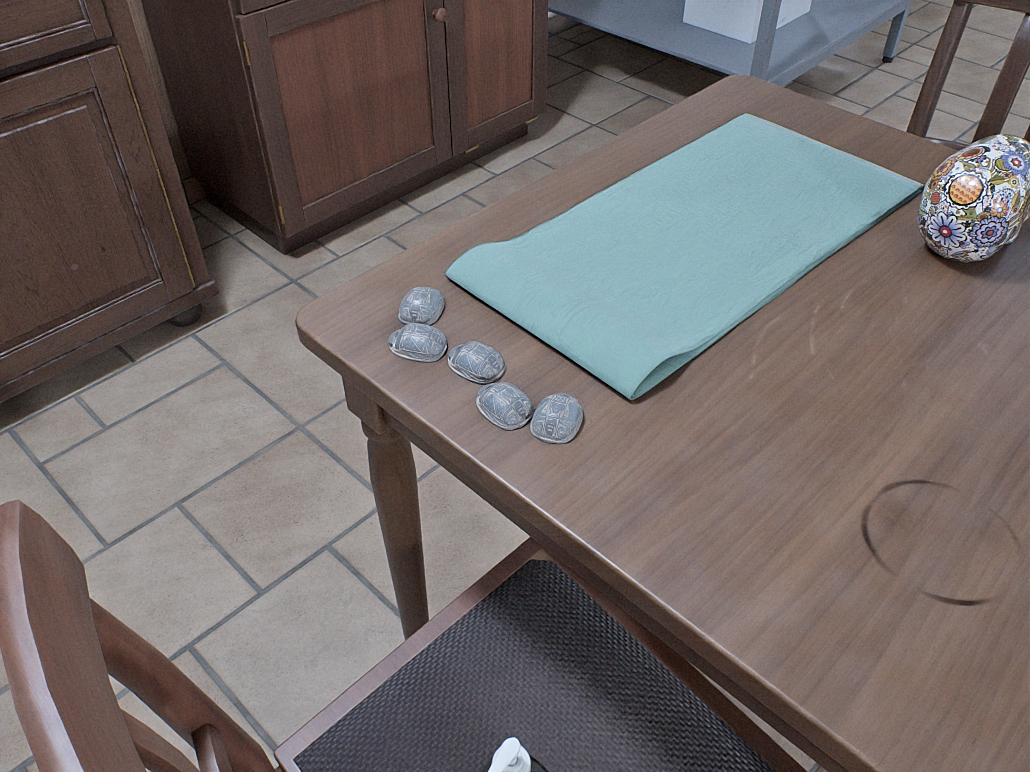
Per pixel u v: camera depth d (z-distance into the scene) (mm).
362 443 1781
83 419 1831
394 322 886
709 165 1093
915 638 631
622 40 3212
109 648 609
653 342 827
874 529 701
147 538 1612
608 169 1100
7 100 1486
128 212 1750
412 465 1045
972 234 898
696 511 714
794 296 916
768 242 972
